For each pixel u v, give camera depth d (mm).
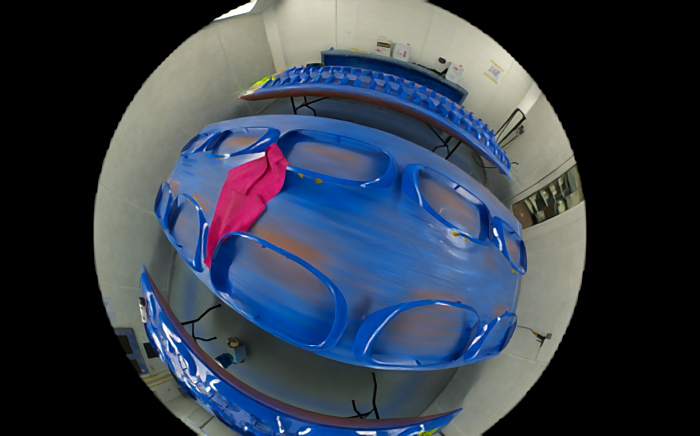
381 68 956
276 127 485
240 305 319
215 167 442
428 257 356
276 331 306
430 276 343
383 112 1598
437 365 242
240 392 220
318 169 420
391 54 764
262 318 314
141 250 478
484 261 348
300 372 844
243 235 305
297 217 382
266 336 929
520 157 601
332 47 797
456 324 300
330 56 908
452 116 578
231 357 668
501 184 1070
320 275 290
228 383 229
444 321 307
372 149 444
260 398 244
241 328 931
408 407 645
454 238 369
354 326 314
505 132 745
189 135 762
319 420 219
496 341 247
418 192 347
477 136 514
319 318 319
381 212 387
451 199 403
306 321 317
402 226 377
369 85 578
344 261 355
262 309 320
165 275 884
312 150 441
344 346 300
